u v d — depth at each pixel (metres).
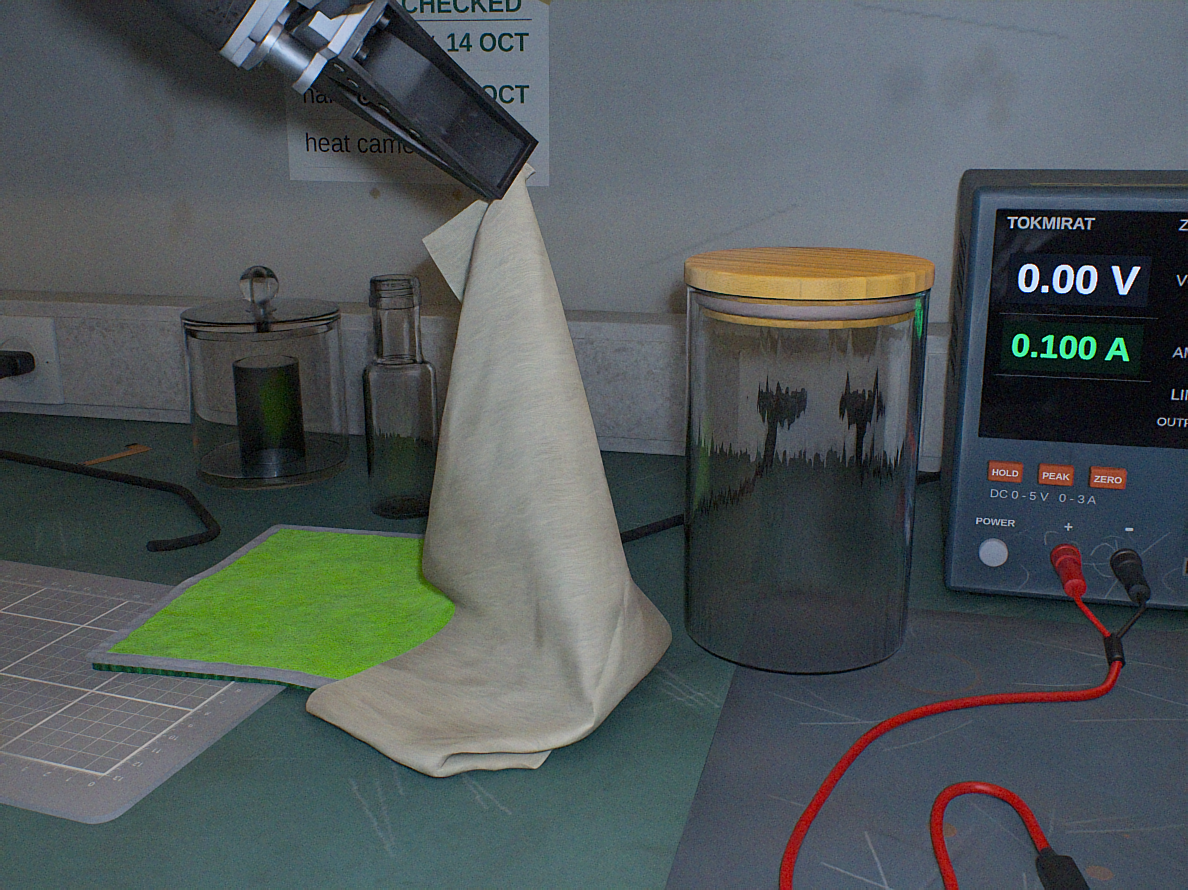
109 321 0.901
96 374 0.917
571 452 0.450
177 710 0.477
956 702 0.471
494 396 0.458
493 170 0.443
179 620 0.547
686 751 0.449
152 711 0.476
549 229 0.853
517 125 0.433
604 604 0.451
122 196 0.932
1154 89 0.735
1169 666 0.508
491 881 0.375
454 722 0.461
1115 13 0.729
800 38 0.778
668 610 0.573
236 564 0.621
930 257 0.793
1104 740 0.450
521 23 0.819
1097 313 0.527
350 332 0.854
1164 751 0.442
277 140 0.887
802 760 0.438
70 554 0.651
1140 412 0.534
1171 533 0.545
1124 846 0.386
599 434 0.827
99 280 0.957
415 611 0.561
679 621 0.561
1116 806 0.408
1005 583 0.570
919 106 0.771
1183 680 0.496
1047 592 0.566
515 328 0.450
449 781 0.431
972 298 0.540
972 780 0.425
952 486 0.566
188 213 0.921
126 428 0.903
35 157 0.942
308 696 0.493
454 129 0.430
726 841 0.391
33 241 0.963
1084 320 0.529
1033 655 0.519
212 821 0.408
